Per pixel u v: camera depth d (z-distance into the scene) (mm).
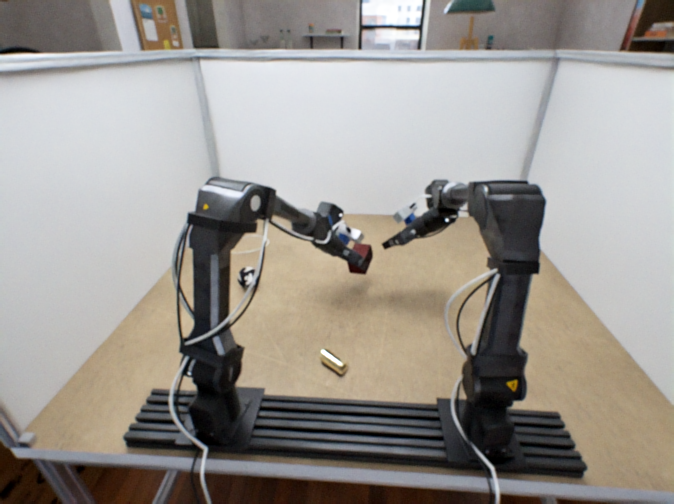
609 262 951
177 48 2891
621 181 918
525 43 4527
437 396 765
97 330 881
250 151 1475
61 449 667
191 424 668
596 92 1032
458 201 766
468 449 624
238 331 936
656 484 618
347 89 1337
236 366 620
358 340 908
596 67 1037
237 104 1389
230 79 1347
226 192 546
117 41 2231
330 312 1002
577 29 4039
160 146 1123
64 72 762
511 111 1339
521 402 754
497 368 567
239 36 4390
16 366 678
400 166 1465
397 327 950
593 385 793
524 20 4412
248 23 4560
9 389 667
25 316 692
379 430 665
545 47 4539
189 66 1290
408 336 921
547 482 618
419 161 1451
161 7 2648
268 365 838
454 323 964
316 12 4469
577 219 1097
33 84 693
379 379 803
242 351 622
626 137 907
